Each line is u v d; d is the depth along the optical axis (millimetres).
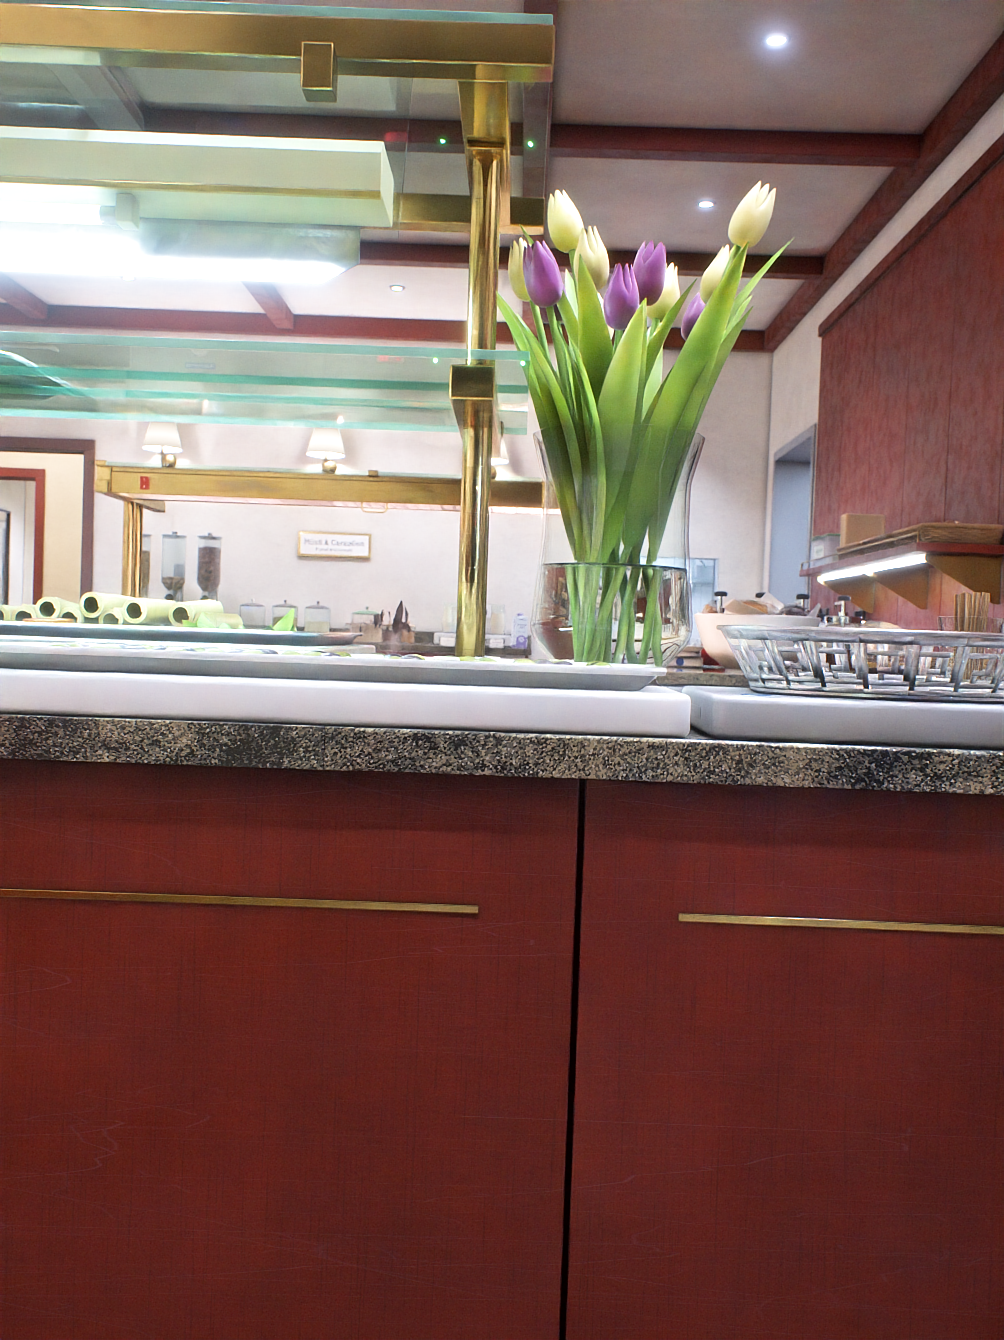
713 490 7880
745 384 7861
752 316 7465
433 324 7798
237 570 7918
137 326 7814
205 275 1204
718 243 6133
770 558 7620
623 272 1155
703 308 1291
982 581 3974
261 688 865
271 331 7808
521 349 1246
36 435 7907
